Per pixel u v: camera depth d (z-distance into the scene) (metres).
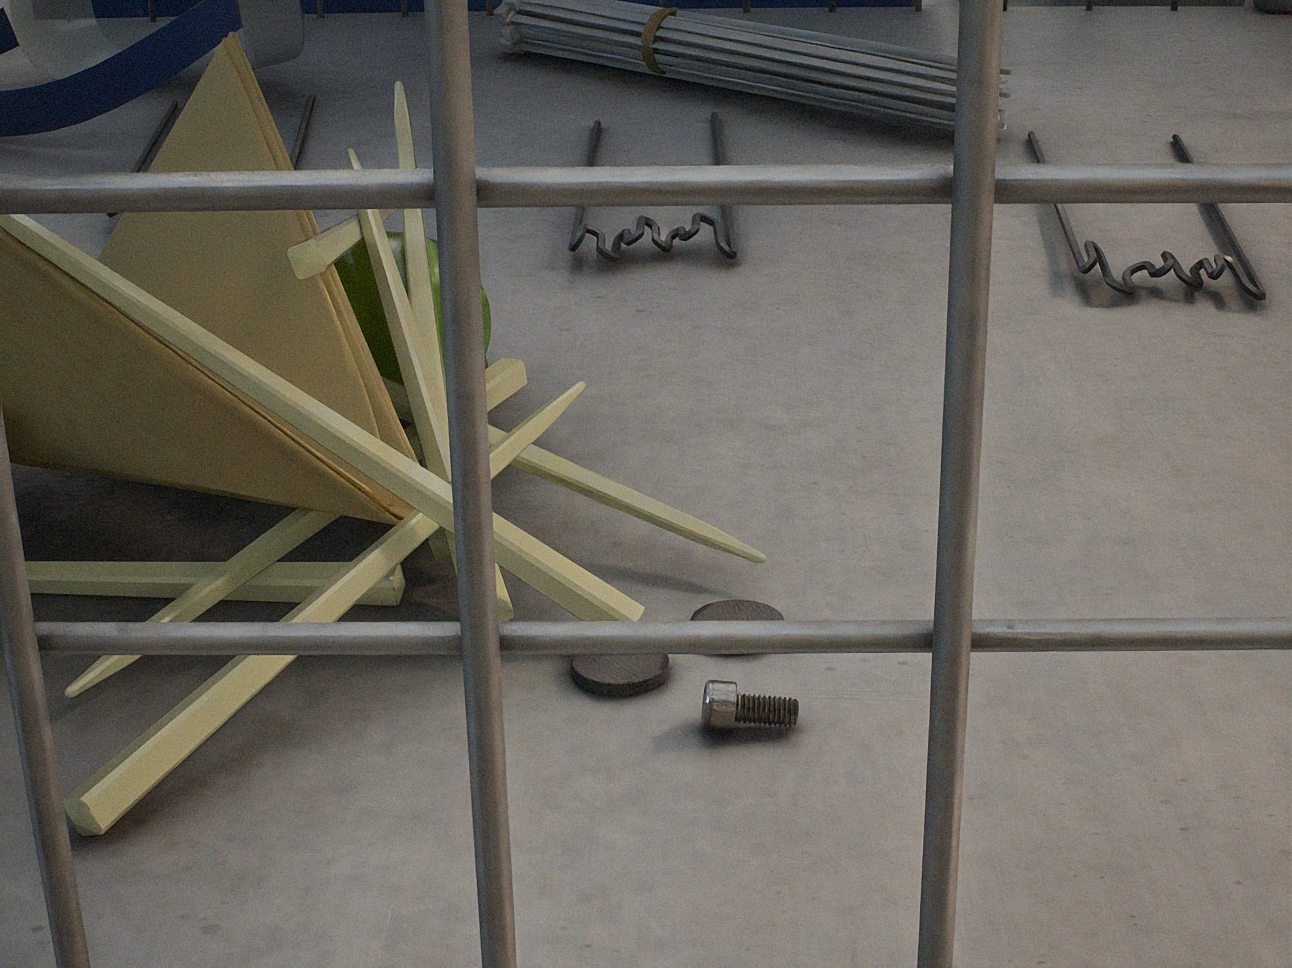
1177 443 0.524
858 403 0.554
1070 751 0.379
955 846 0.217
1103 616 0.432
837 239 0.705
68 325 0.430
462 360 0.194
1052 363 0.582
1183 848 0.348
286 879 0.343
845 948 0.323
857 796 0.366
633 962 0.320
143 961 0.321
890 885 0.339
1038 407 0.549
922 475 0.506
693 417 0.545
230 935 0.328
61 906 0.220
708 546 0.450
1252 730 0.386
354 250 0.523
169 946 0.325
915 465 0.512
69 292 0.420
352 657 0.418
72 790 0.370
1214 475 0.503
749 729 0.389
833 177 0.191
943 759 0.211
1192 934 0.325
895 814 0.360
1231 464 0.510
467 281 0.192
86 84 0.833
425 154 0.830
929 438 0.529
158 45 0.836
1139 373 0.574
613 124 0.877
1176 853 0.347
